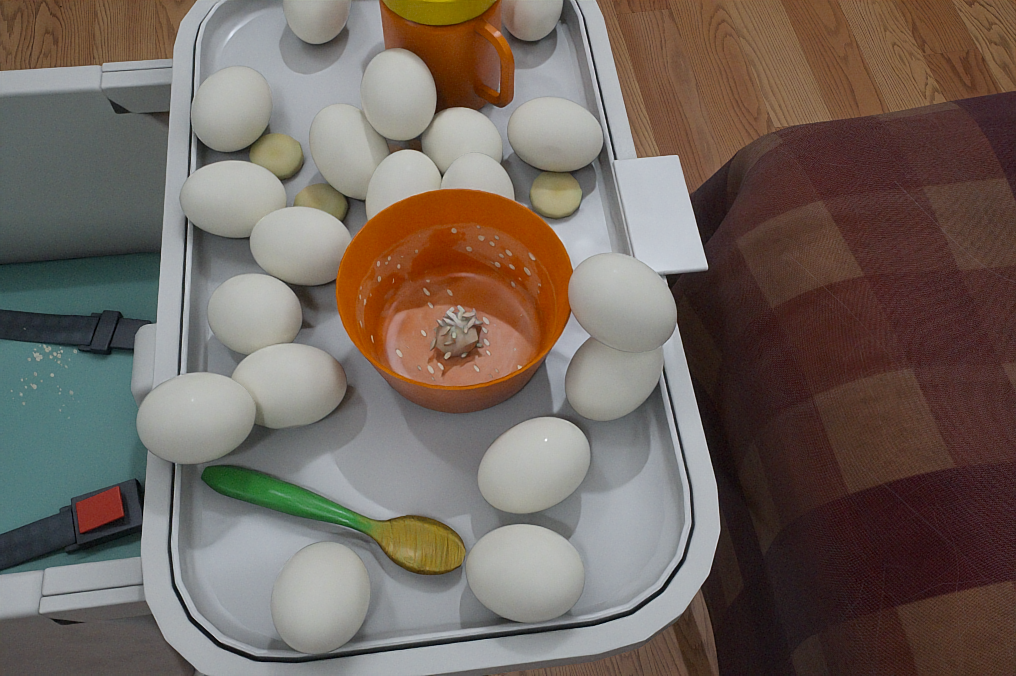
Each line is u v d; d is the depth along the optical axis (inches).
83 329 27.58
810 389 19.26
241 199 19.88
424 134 21.26
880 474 17.88
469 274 20.58
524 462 16.96
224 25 24.24
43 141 25.14
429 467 18.60
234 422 16.81
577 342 20.05
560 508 18.24
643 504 18.31
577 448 17.23
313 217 19.51
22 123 24.51
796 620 20.00
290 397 17.69
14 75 23.89
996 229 20.80
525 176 22.21
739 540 23.52
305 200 21.29
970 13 67.13
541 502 17.18
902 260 19.92
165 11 65.82
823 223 20.32
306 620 15.32
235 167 20.10
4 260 29.29
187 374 17.21
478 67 21.81
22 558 24.37
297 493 17.79
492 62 22.17
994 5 67.54
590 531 18.03
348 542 17.84
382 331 19.83
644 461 18.75
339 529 17.96
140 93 24.08
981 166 21.24
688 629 45.94
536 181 21.63
